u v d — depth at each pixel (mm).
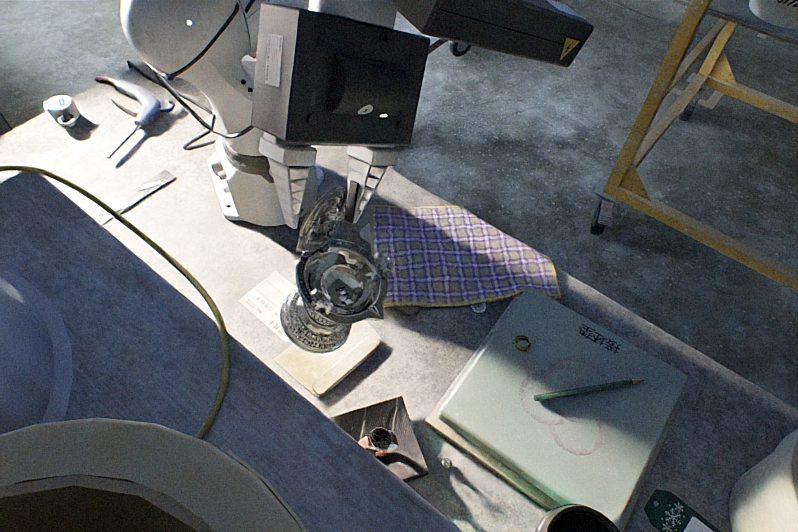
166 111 1062
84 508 110
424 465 671
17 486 99
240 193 868
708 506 664
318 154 1012
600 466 650
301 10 312
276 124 343
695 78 2181
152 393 210
